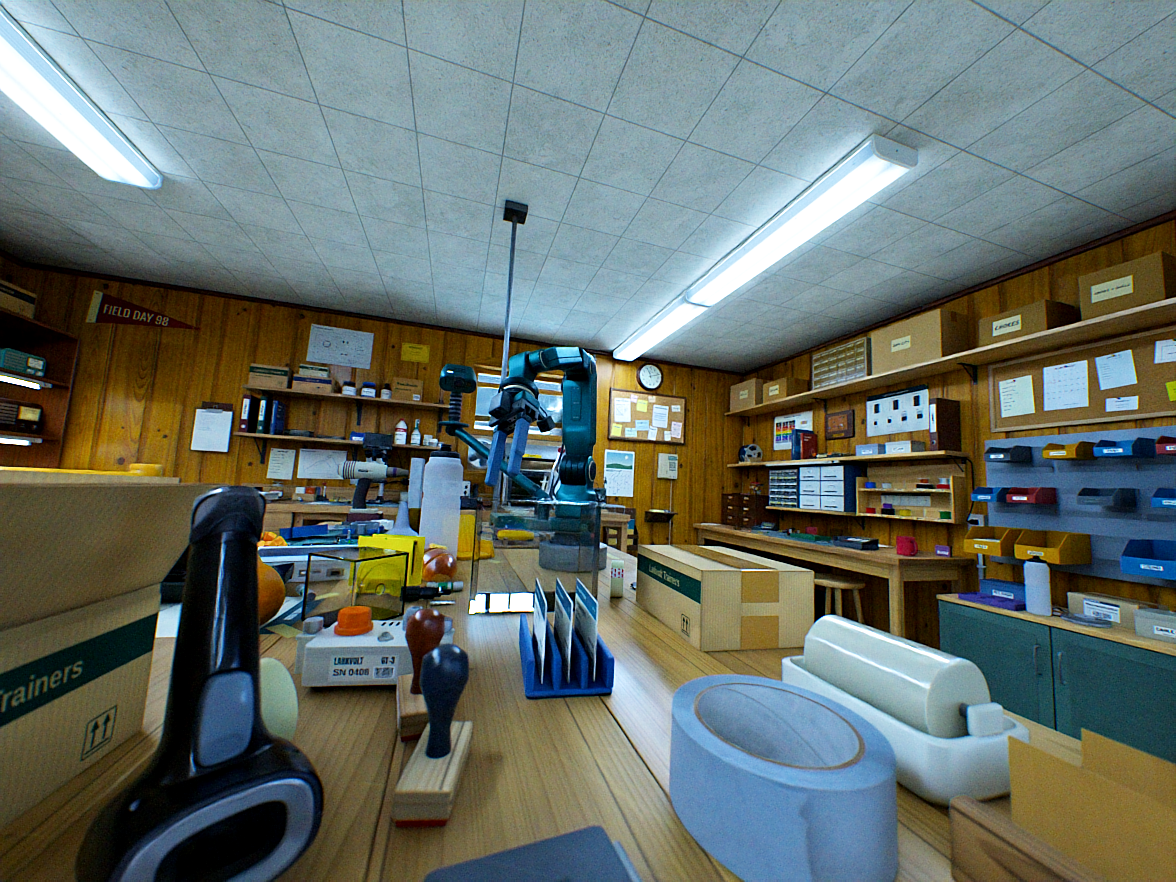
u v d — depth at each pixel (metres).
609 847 0.179
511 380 0.703
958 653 1.955
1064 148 1.433
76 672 0.219
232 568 0.195
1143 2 1.016
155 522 0.235
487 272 2.470
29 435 2.391
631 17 1.103
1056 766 0.173
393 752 0.260
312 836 0.176
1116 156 1.455
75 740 0.221
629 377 3.845
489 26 1.142
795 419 3.539
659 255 2.203
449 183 1.750
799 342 3.321
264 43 1.217
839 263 2.193
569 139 1.499
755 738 0.268
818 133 1.423
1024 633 1.739
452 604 0.576
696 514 3.943
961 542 2.324
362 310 3.123
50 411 2.577
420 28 1.156
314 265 2.490
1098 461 1.843
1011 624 1.783
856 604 2.528
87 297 2.717
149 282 2.799
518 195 1.801
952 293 2.442
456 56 1.227
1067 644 1.617
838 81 1.244
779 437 3.697
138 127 1.542
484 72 1.270
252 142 1.585
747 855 0.181
